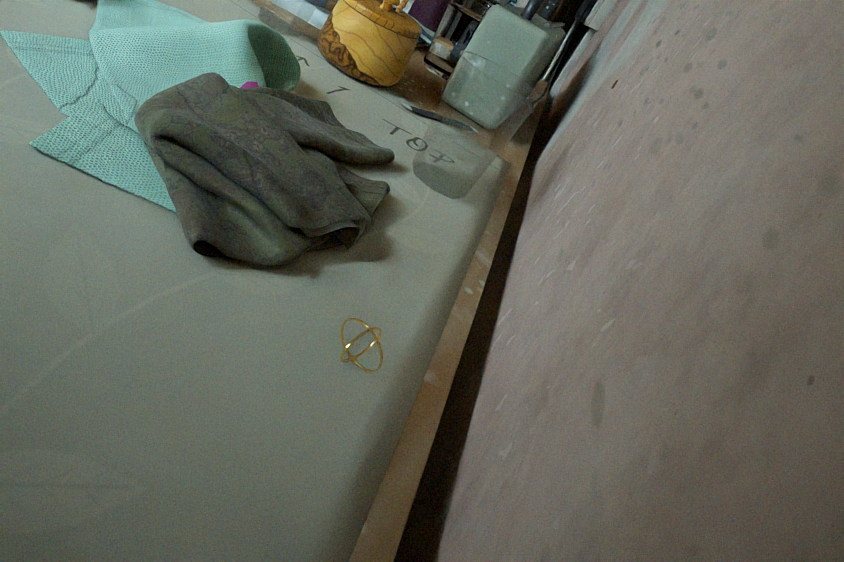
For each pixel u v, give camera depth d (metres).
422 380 0.299
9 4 0.426
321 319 0.301
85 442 0.194
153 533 0.181
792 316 0.116
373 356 0.296
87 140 0.328
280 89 0.508
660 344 0.161
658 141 0.283
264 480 0.213
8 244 0.246
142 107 0.355
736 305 0.137
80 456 0.190
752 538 0.094
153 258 0.280
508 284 0.446
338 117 0.549
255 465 0.216
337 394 0.264
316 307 0.307
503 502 0.201
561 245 0.351
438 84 0.848
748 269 0.141
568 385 0.208
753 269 0.139
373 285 0.348
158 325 0.248
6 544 0.161
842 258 0.112
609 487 0.143
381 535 0.217
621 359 0.179
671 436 0.131
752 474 0.102
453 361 0.324
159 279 0.271
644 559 0.115
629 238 0.239
